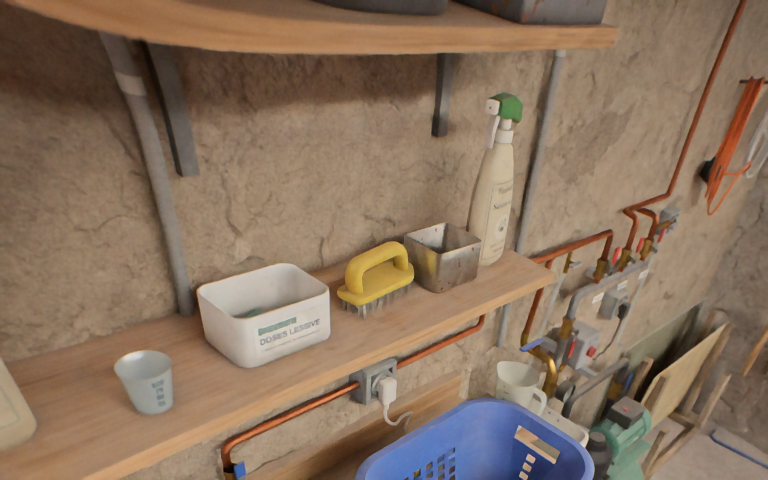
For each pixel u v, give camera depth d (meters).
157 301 0.813
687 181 1.998
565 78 1.211
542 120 1.200
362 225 1.015
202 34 0.473
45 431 0.640
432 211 1.137
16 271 0.678
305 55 0.787
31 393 0.678
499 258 1.130
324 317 0.813
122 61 0.631
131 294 0.782
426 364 1.420
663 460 2.876
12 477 0.590
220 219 0.819
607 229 1.576
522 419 1.224
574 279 1.757
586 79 1.270
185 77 0.697
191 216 0.788
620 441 2.055
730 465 2.994
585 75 1.259
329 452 1.266
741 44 1.723
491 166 0.979
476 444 1.267
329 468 1.295
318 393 1.175
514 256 1.147
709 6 1.492
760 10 1.707
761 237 2.651
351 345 0.846
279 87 0.785
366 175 0.969
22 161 0.640
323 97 0.835
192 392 0.721
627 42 1.305
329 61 0.815
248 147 0.792
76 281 0.725
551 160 1.330
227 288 0.788
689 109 1.717
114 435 0.651
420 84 0.950
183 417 0.688
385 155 0.976
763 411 2.944
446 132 1.029
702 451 3.042
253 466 1.143
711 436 3.121
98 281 0.742
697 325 3.036
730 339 2.967
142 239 0.757
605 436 2.060
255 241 0.878
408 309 0.942
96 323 0.769
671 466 2.917
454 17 0.689
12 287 0.683
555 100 1.222
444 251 1.072
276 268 0.830
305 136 0.848
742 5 1.547
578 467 1.151
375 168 0.977
